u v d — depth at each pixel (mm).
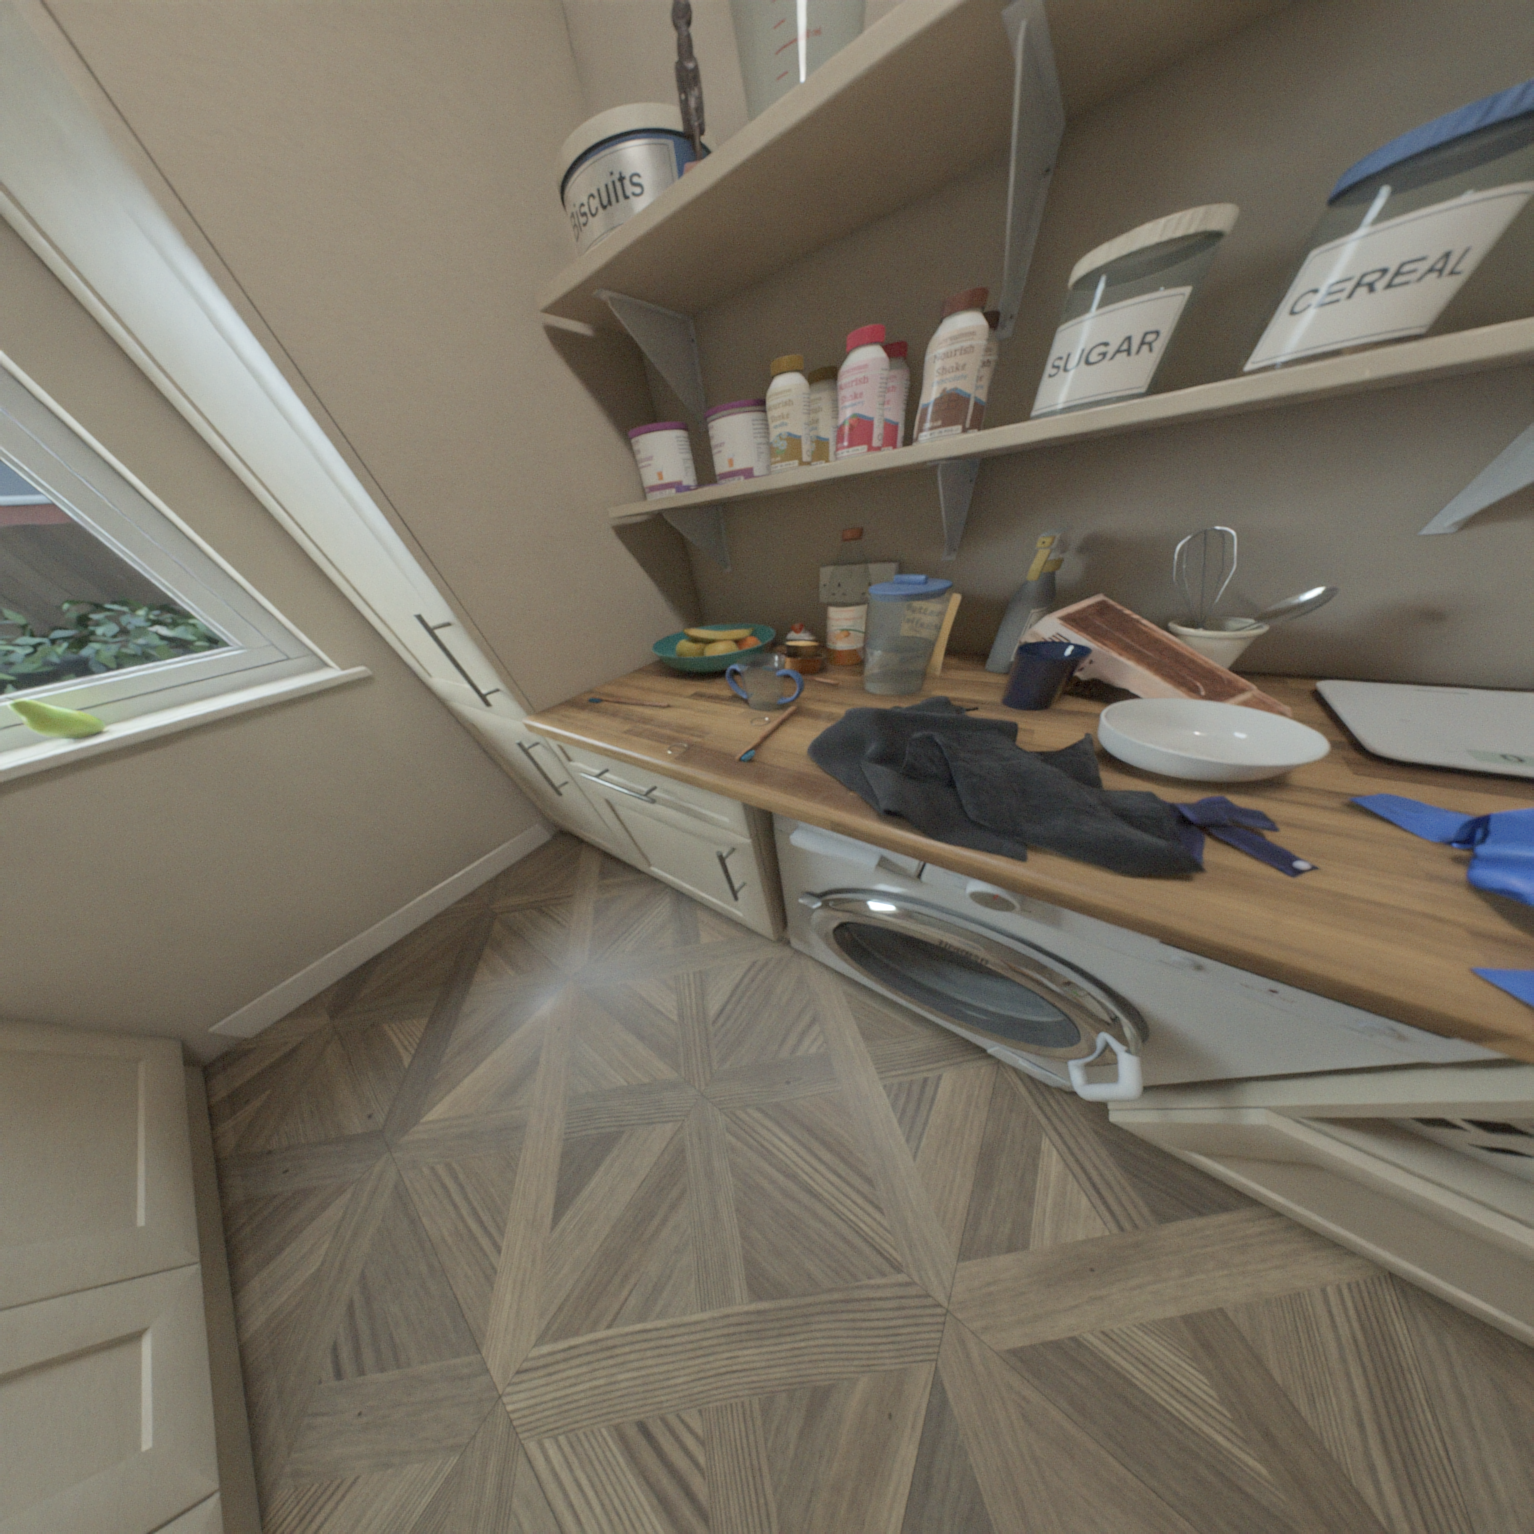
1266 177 338
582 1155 768
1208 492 469
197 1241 649
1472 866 281
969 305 373
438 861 1288
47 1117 666
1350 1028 318
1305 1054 367
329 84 375
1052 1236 616
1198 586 527
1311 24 295
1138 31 297
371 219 421
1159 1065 511
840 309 525
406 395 487
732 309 583
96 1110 720
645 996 1013
